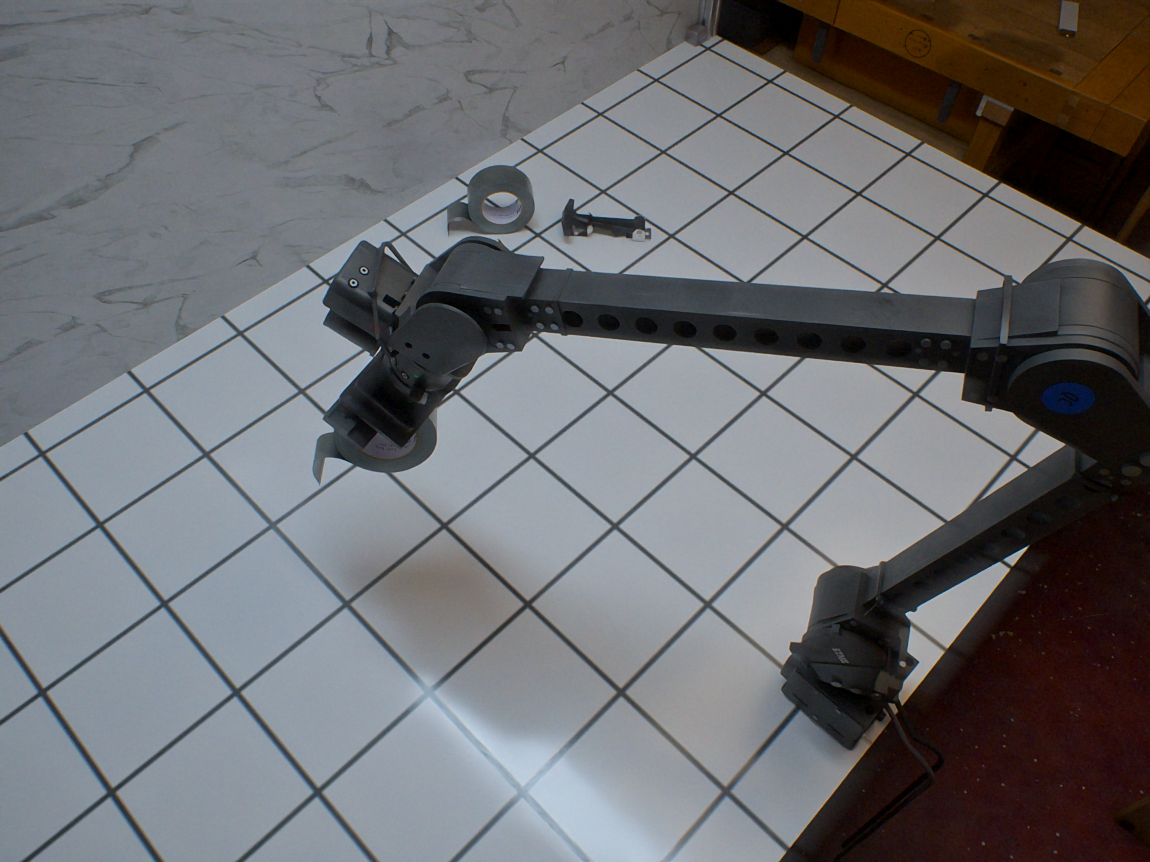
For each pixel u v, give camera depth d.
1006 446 1.156
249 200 1.186
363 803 0.893
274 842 0.871
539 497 1.102
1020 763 1.676
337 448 0.874
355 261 0.686
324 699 0.953
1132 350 0.491
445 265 0.659
